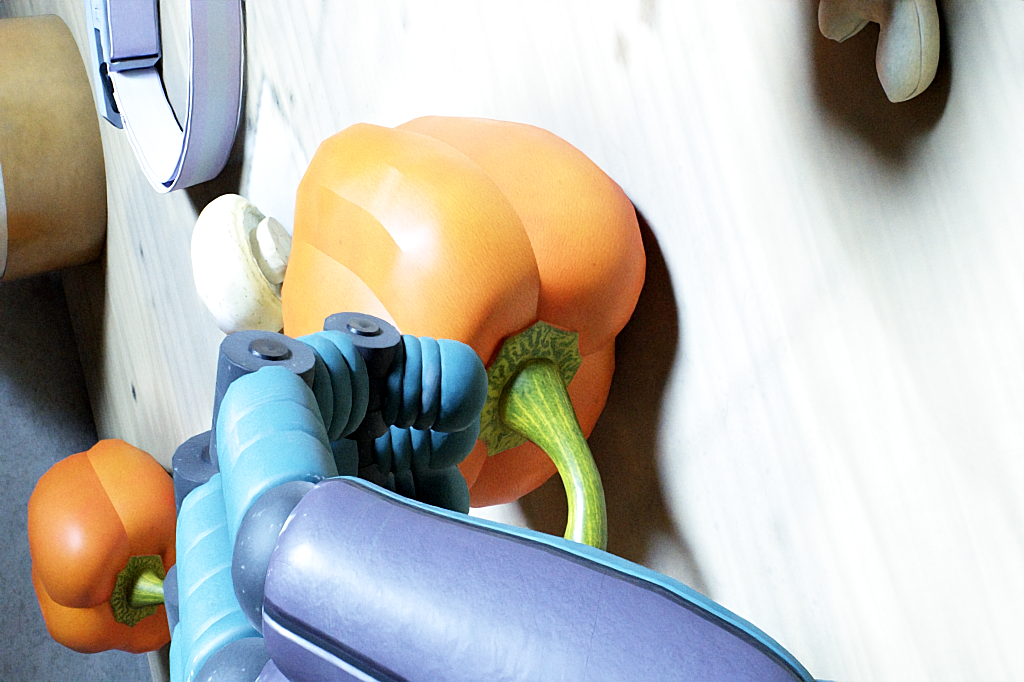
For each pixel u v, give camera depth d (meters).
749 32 0.261
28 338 0.740
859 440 0.254
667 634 0.127
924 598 0.248
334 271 0.285
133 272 0.628
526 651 0.129
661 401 0.304
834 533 0.264
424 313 0.268
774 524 0.279
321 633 0.137
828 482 0.263
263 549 0.144
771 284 0.267
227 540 0.176
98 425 0.725
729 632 0.128
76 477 0.590
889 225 0.240
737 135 0.269
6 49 0.622
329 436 0.188
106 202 0.643
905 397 0.243
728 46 0.267
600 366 0.298
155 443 0.644
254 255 0.449
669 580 0.134
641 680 0.125
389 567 0.136
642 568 0.136
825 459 0.263
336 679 0.138
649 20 0.286
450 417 0.199
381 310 0.274
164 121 0.537
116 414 0.692
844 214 0.248
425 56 0.368
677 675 0.125
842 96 0.244
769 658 0.127
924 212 0.233
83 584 0.564
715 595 0.299
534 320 0.278
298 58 0.438
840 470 0.260
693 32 0.275
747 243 0.271
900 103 0.234
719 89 0.271
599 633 0.128
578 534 0.272
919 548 0.247
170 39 0.534
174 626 0.204
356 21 0.399
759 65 0.261
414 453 0.216
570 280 0.276
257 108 0.473
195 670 0.160
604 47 0.300
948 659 0.245
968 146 0.223
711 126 0.275
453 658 0.131
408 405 0.196
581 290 0.278
